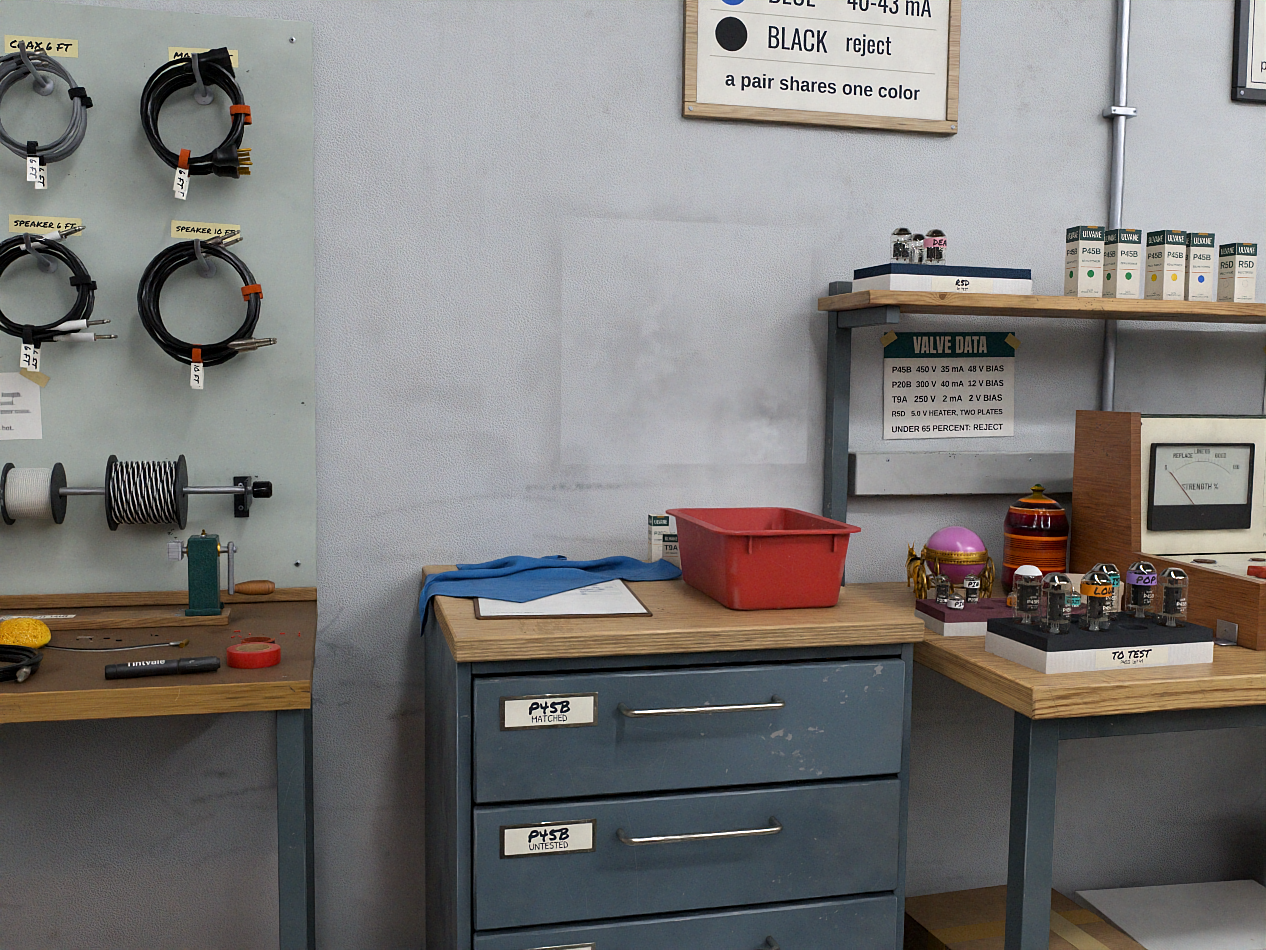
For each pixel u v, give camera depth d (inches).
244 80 72.32
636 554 81.66
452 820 59.83
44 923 74.49
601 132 78.69
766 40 80.35
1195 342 90.80
